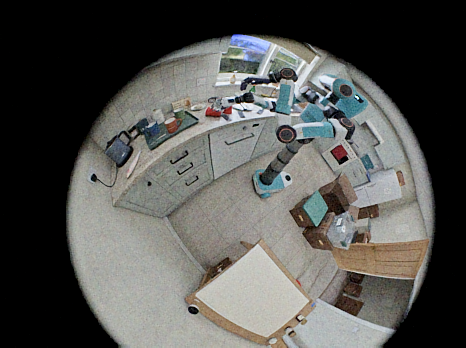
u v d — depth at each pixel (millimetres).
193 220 1238
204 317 483
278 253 1455
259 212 1466
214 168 1016
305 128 320
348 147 1329
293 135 362
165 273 522
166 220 1075
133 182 348
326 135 312
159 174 521
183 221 1202
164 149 407
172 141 424
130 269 252
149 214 736
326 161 2142
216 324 498
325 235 1175
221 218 1331
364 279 1557
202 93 436
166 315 258
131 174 332
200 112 496
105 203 200
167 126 347
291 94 198
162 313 248
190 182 932
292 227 1567
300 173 1783
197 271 1007
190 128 462
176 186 795
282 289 611
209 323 459
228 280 542
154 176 494
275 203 1548
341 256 1538
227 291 529
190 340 218
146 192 534
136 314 113
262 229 1444
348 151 1404
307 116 389
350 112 179
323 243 1285
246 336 500
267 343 516
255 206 1464
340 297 1755
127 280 193
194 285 742
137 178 360
